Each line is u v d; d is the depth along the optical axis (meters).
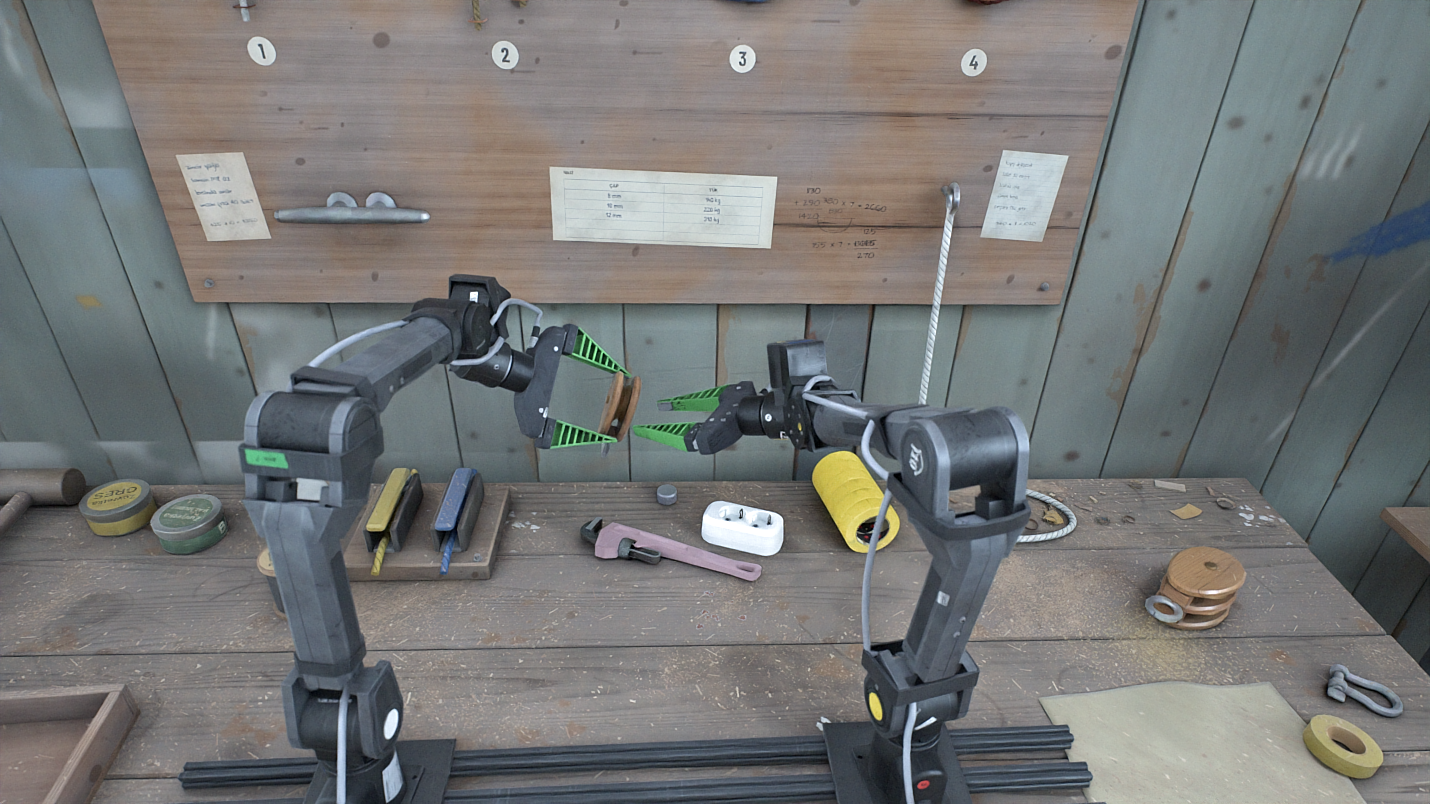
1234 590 1.090
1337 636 1.117
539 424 1.056
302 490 1.239
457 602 1.134
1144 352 1.327
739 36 1.038
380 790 0.818
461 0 1.005
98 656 1.044
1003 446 0.659
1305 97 1.124
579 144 1.101
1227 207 1.204
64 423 1.319
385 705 0.777
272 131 1.077
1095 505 1.342
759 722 0.984
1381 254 1.252
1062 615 1.138
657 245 1.179
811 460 1.413
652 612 1.126
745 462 1.411
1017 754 0.955
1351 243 1.240
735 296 1.225
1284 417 1.406
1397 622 1.687
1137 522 1.308
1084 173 1.148
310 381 0.718
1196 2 1.057
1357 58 1.102
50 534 1.231
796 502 1.332
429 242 1.164
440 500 1.268
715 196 1.144
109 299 1.211
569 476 1.412
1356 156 1.172
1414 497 1.512
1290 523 1.533
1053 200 1.166
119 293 1.207
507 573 1.183
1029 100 1.093
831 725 0.948
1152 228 1.216
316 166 1.102
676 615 1.123
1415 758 0.962
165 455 1.357
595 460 1.396
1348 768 0.928
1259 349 1.332
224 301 1.198
